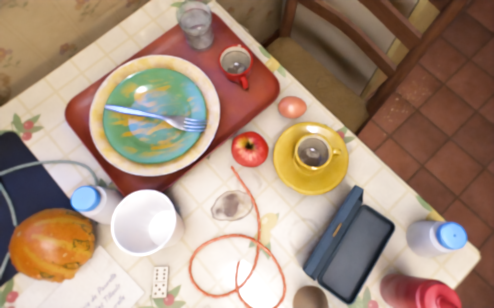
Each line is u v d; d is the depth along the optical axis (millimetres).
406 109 1543
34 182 691
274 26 1487
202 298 635
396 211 678
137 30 786
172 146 686
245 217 674
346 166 682
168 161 681
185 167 693
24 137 718
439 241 569
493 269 1365
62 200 682
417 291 494
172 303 633
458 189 1448
